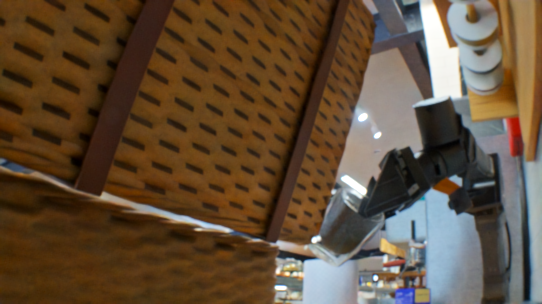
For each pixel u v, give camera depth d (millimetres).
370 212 588
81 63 262
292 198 488
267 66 411
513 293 1024
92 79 270
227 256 466
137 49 283
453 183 641
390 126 5153
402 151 617
